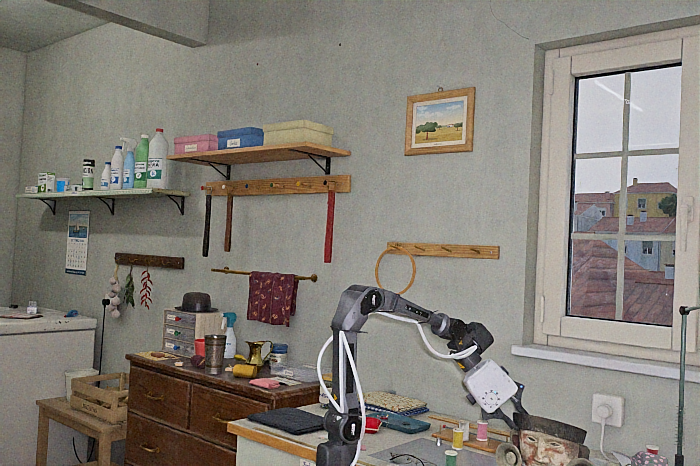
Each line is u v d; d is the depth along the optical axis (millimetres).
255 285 2783
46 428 3370
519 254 2094
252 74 3009
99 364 3758
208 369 2524
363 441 1865
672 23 1862
